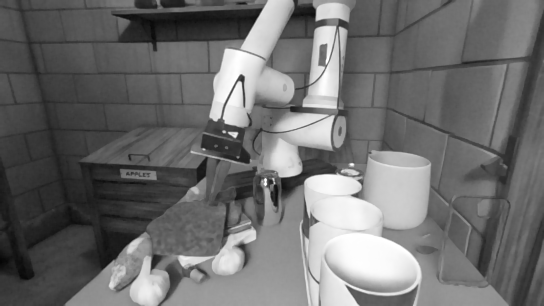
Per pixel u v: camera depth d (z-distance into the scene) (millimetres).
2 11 1675
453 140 779
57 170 2057
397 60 1380
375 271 379
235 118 491
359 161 1677
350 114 1610
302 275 464
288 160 811
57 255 1805
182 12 1426
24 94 1810
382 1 1429
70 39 1772
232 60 472
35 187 1904
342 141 761
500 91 590
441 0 902
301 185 864
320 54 701
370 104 1577
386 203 566
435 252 526
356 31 1485
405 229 578
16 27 1752
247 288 435
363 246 377
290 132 757
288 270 477
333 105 702
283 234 589
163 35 1665
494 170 535
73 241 1959
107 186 1412
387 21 1448
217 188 547
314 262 431
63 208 2120
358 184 554
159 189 1364
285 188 834
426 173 550
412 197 549
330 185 611
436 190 884
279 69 1606
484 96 642
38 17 1767
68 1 1705
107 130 1915
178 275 464
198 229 496
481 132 647
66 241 1960
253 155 1384
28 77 1831
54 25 1764
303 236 573
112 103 1851
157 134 1690
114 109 1856
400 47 1336
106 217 1469
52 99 1914
